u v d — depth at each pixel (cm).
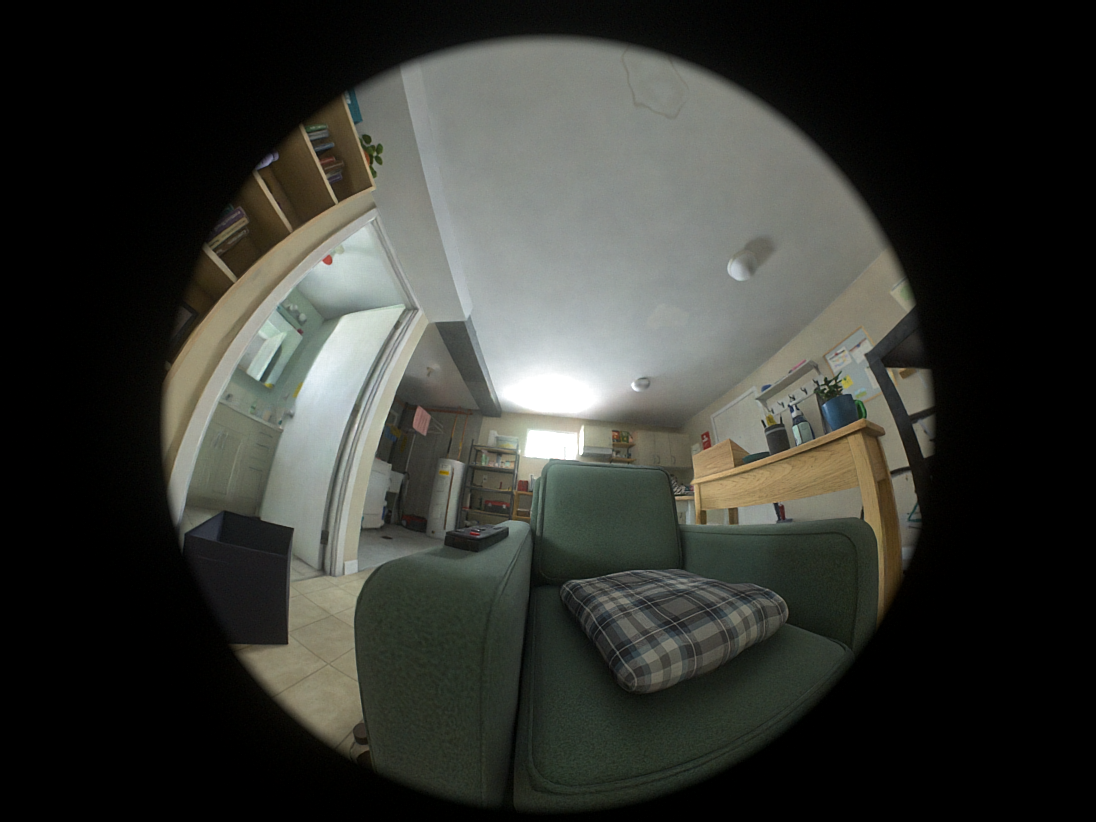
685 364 220.2
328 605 46.9
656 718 8.1
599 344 212.4
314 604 42.1
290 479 82.5
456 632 9.2
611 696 12.0
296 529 72.0
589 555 52.6
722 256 99.4
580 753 5.7
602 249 119.5
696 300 141.4
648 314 167.1
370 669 6.4
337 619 42.3
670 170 60.5
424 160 53.0
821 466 28.9
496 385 305.2
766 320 133.1
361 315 139.5
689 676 10.3
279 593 23.8
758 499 49.6
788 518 130.3
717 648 11.7
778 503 150.0
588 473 66.8
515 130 50.7
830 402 27.6
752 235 75.8
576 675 16.2
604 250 120.0
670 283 133.8
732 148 35.3
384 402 127.3
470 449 323.7
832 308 82.2
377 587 10.1
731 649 11.4
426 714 5.4
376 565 110.0
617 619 19.8
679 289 136.6
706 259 106.3
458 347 205.0
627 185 75.6
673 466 329.2
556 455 369.7
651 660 12.0
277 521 69.9
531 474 346.7
